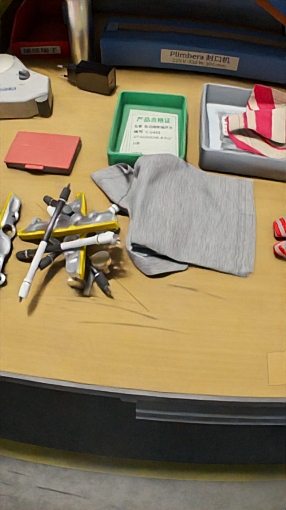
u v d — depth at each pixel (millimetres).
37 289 422
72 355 390
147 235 420
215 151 462
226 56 543
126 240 436
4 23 586
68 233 413
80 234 417
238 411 454
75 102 554
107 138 520
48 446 1014
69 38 557
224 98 540
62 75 566
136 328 404
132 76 584
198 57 552
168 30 544
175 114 537
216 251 439
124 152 502
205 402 387
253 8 643
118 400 1081
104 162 501
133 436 1034
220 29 558
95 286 424
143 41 537
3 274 420
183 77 585
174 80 581
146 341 398
